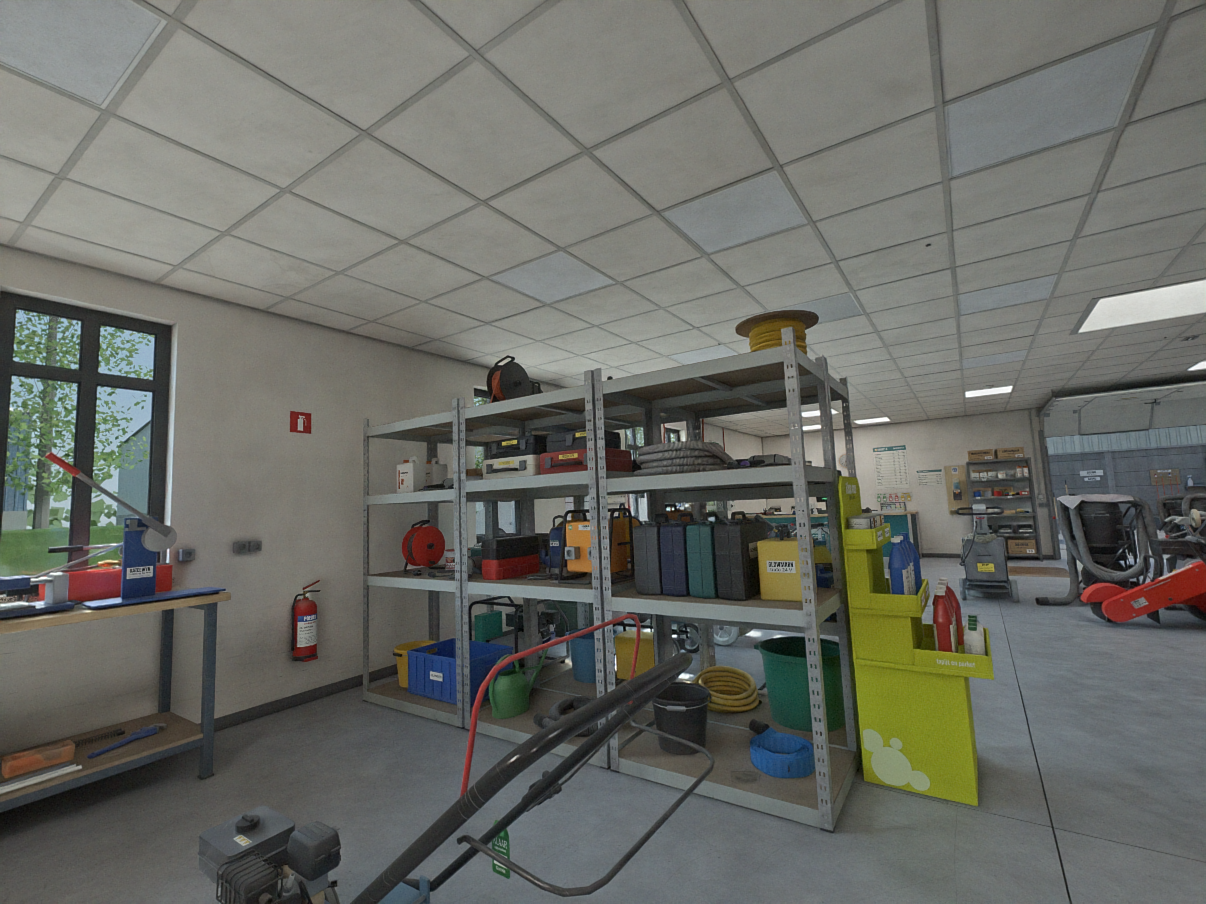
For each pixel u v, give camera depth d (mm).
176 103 1870
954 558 10311
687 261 3268
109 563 2869
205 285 3322
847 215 2814
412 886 1374
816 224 2893
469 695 3181
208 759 2728
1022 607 5822
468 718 3174
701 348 5135
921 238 3105
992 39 1752
